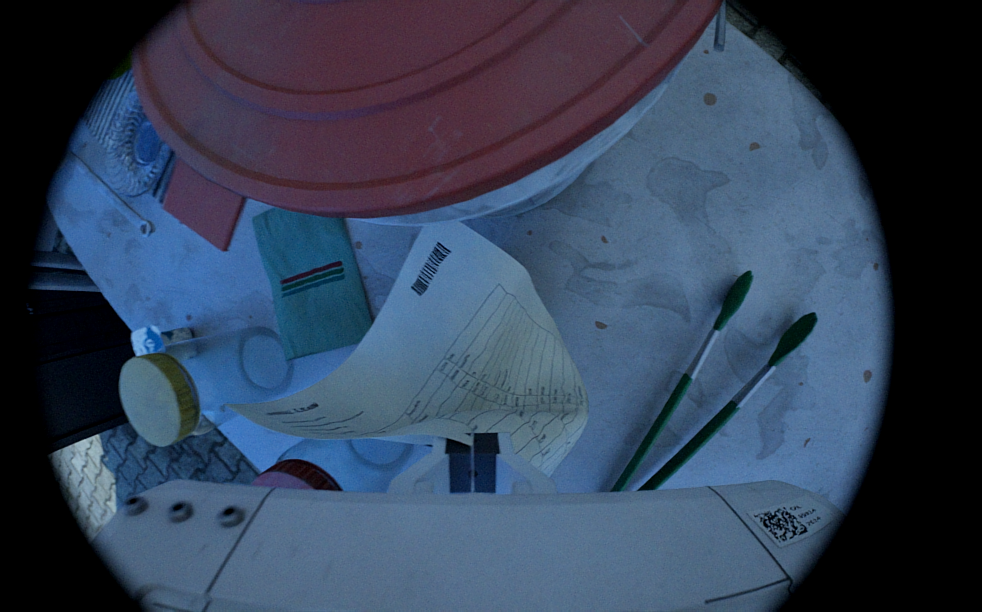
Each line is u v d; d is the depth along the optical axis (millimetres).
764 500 90
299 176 124
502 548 83
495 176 107
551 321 297
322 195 120
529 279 238
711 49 272
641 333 325
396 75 110
